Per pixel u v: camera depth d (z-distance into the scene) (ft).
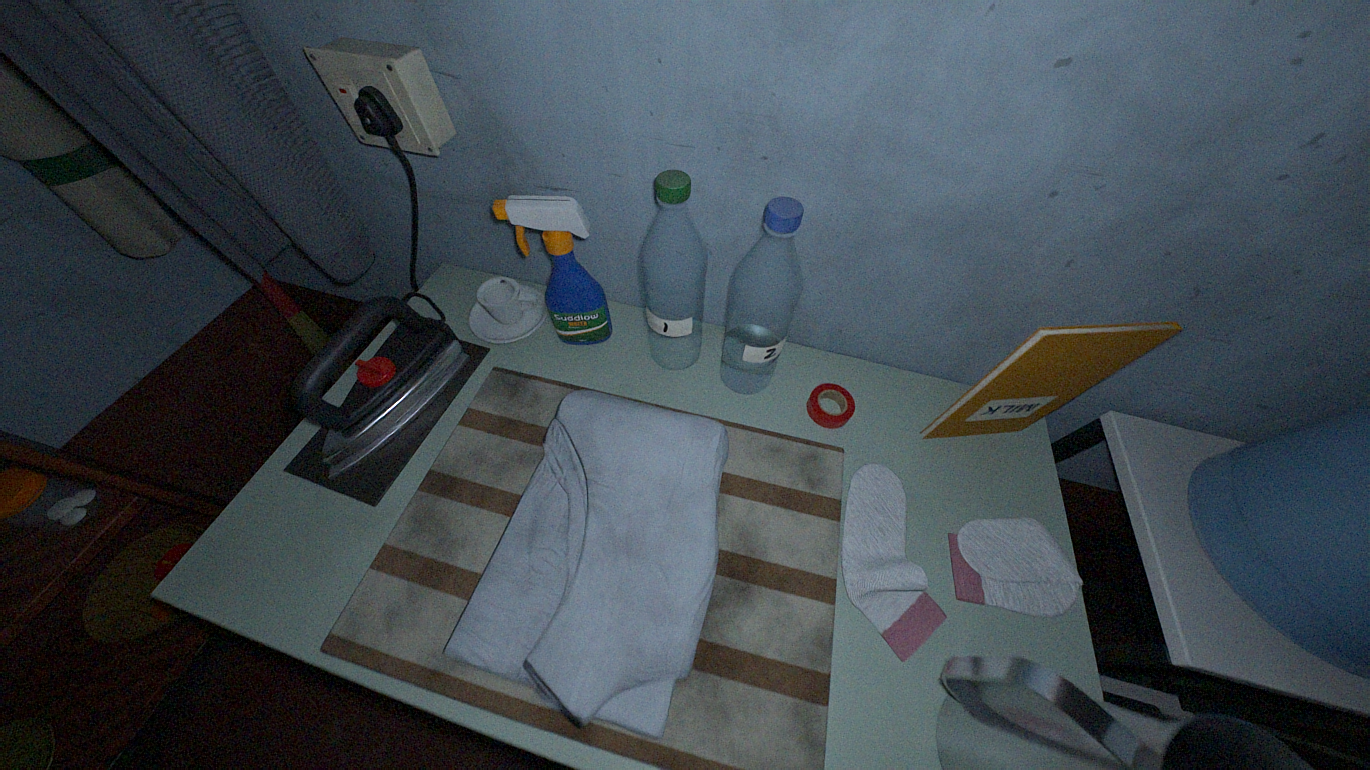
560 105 1.378
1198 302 1.330
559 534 1.408
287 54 1.473
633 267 1.931
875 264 1.565
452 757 2.930
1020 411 1.615
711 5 1.050
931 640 1.359
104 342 2.332
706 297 1.967
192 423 2.837
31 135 1.650
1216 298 1.302
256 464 3.317
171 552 2.587
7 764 2.036
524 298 1.912
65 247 2.109
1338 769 2.883
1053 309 1.508
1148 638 2.275
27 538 1.782
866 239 1.489
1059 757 0.846
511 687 1.216
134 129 1.313
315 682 3.130
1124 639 3.504
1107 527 2.748
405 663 1.235
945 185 1.260
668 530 1.275
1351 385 1.411
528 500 1.481
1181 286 1.303
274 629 1.297
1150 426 1.740
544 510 1.451
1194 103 0.943
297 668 3.172
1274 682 1.231
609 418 1.455
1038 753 0.892
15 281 1.979
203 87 1.248
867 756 1.187
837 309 1.806
